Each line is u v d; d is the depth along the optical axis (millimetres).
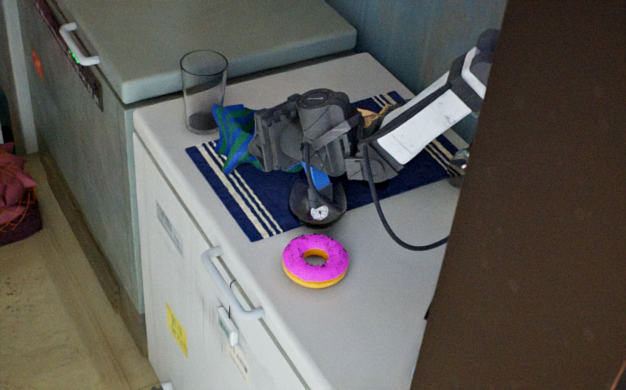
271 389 1420
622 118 420
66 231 2614
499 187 522
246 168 1565
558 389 525
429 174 1594
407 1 1840
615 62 414
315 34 1889
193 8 1934
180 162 1569
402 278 1394
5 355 2248
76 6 1904
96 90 1864
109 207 2090
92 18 1870
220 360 1629
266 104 1726
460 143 1680
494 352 575
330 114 1203
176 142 1612
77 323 2351
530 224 506
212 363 1683
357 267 1404
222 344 1589
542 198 490
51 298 2410
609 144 433
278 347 1342
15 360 2239
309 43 1873
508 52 480
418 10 1815
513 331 550
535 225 502
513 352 556
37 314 2362
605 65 420
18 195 2488
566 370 513
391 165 1208
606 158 437
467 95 1101
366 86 1803
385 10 1923
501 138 507
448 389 642
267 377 1421
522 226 513
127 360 2272
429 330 642
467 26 1689
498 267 545
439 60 1801
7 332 2306
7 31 2522
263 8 1958
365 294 1361
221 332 1573
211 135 1636
